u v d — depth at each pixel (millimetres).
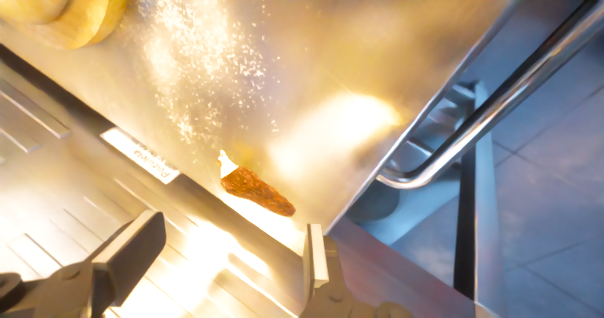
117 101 225
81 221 220
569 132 759
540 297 1131
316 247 106
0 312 73
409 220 651
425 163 174
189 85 163
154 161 278
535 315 1200
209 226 247
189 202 258
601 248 894
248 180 169
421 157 538
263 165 171
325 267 96
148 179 262
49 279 80
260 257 241
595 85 677
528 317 1228
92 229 218
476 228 359
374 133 116
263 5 108
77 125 282
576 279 1003
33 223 209
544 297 1121
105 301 91
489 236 355
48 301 73
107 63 198
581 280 995
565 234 928
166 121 202
